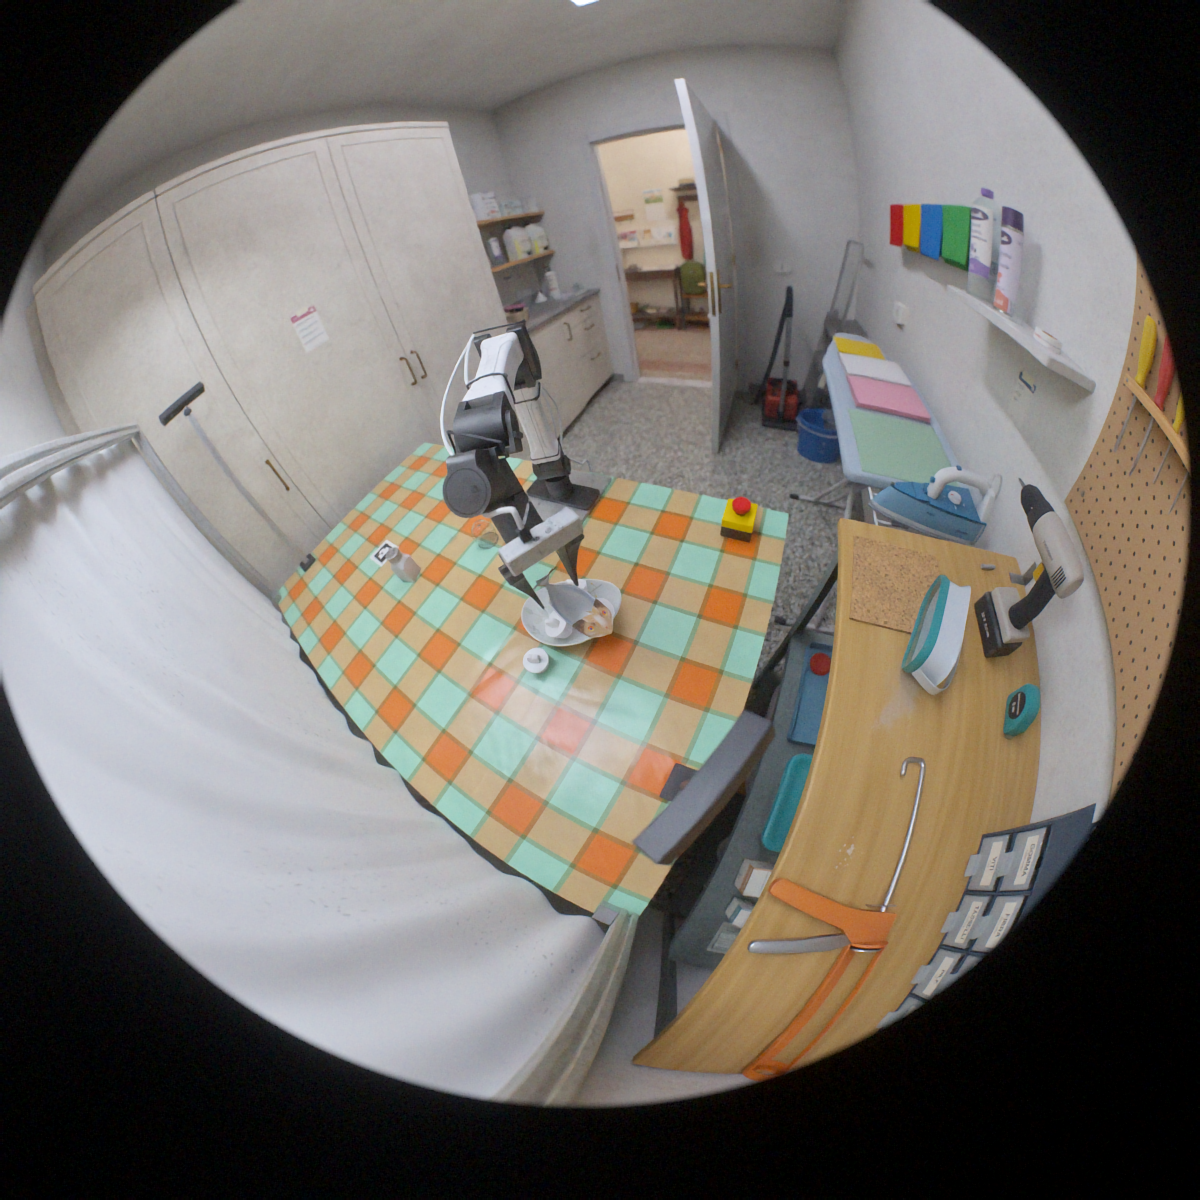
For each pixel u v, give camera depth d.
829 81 0.617
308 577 0.901
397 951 0.080
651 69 1.037
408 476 1.184
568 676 0.570
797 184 1.311
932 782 0.183
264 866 0.083
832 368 0.981
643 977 0.205
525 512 0.422
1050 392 0.208
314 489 1.066
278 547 0.955
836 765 0.263
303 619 0.774
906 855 0.131
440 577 0.800
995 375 0.394
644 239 3.535
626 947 0.158
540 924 0.219
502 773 0.454
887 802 0.198
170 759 0.085
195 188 0.285
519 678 0.582
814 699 0.631
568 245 2.358
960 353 0.546
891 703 0.286
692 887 0.560
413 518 0.994
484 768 0.463
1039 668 0.171
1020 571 0.292
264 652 0.493
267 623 0.627
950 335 0.587
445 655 0.641
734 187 1.524
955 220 0.327
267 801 0.155
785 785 0.425
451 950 0.112
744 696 0.473
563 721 0.510
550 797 0.416
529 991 0.081
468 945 0.129
